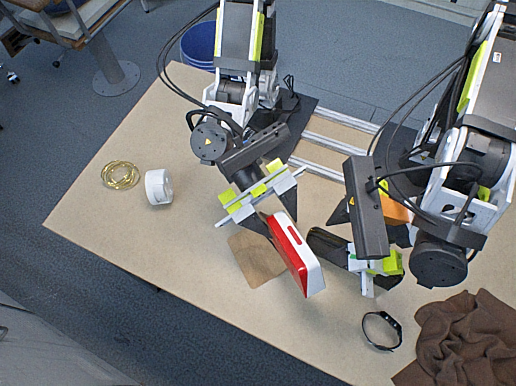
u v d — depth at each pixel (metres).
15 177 1.849
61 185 1.809
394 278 0.657
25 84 2.169
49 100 2.089
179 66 1.071
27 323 1.221
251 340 1.426
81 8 1.596
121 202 0.869
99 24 1.603
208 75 1.047
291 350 0.698
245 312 0.735
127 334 1.461
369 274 0.507
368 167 0.423
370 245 0.388
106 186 0.892
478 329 0.688
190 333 1.451
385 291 0.740
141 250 0.809
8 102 2.108
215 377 1.372
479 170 0.361
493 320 0.682
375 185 0.395
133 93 2.069
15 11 2.527
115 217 0.851
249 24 0.579
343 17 2.275
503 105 0.394
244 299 0.747
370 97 1.961
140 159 0.924
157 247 0.811
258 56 0.614
